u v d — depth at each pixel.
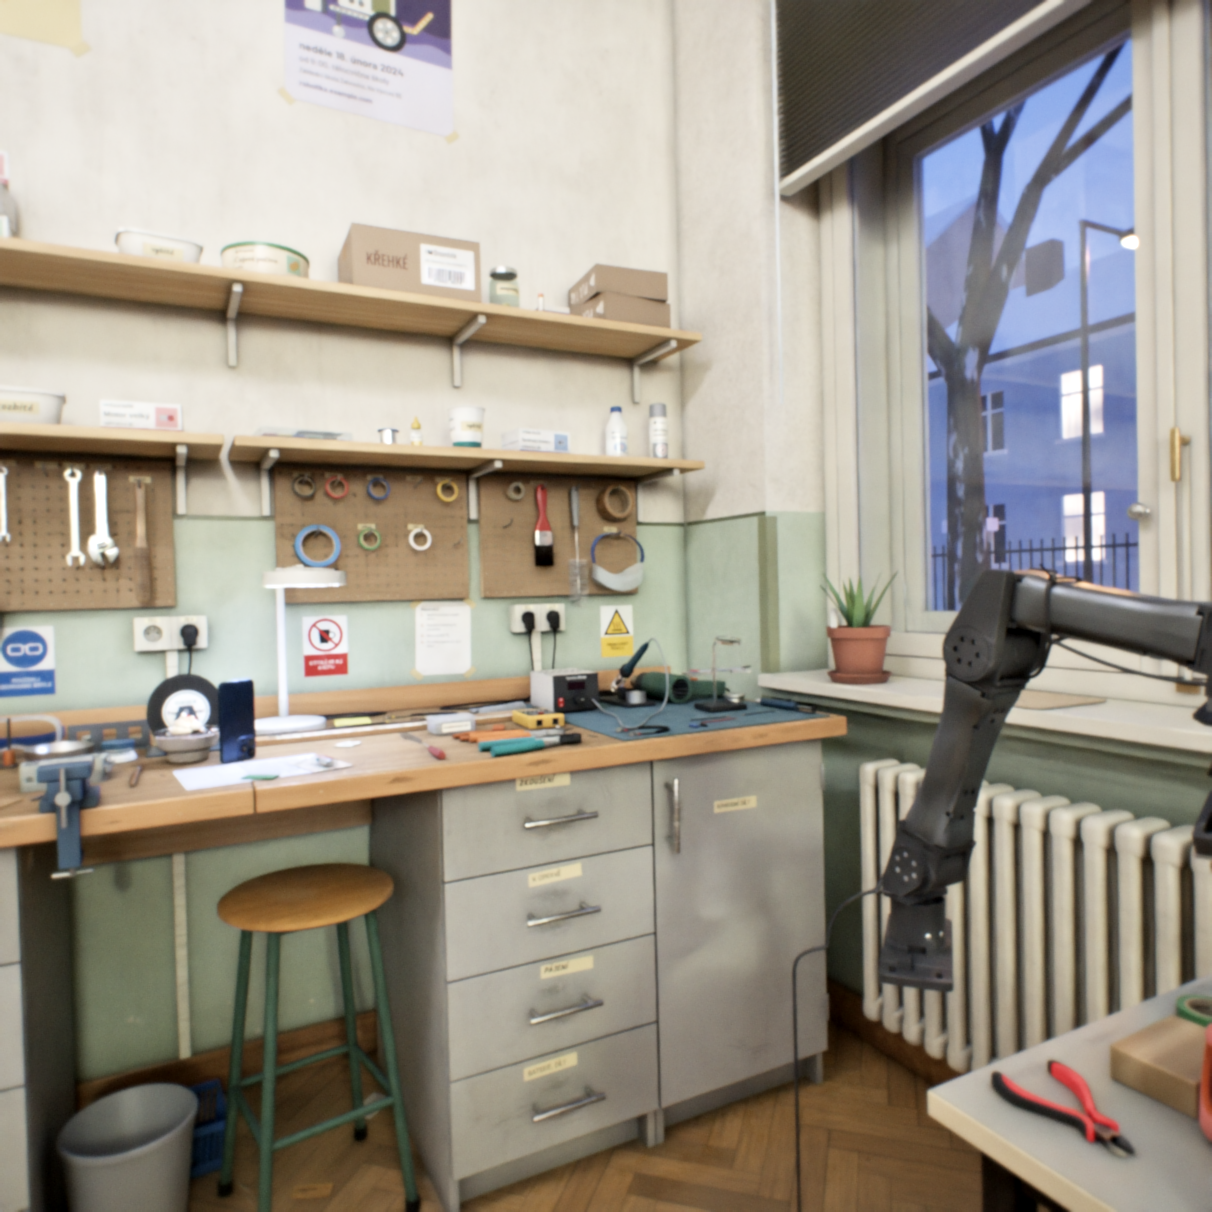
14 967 1.235
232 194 2.007
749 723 1.796
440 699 2.205
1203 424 1.475
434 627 2.233
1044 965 1.578
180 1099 1.538
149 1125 1.543
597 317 2.230
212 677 1.990
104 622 1.890
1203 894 1.312
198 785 1.343
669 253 2.562
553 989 1.629
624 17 2.489
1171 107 1.505
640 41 2.514
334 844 2.119
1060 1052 0.781
